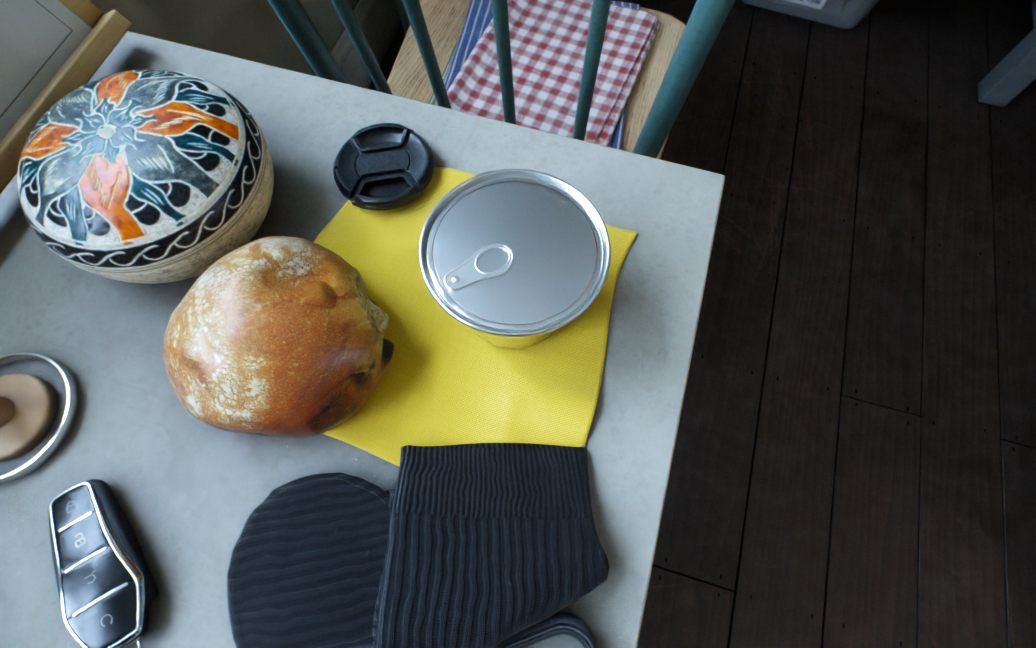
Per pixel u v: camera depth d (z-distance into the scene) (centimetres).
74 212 25.2
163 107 26.8
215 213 26.9
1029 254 118.7
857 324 112.4
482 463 26.3
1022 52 123.5
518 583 22.9
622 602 25.0
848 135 130.7
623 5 81.5
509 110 50.7
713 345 110.5
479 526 24.1
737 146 129.3
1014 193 124.7
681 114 132.8
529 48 77.3
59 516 25.1
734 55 140.1
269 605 24.0
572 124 72.3
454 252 25.3
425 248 25.5
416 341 29.6
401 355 29.4
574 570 23.4
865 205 123.3
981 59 140.0
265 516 25.7
